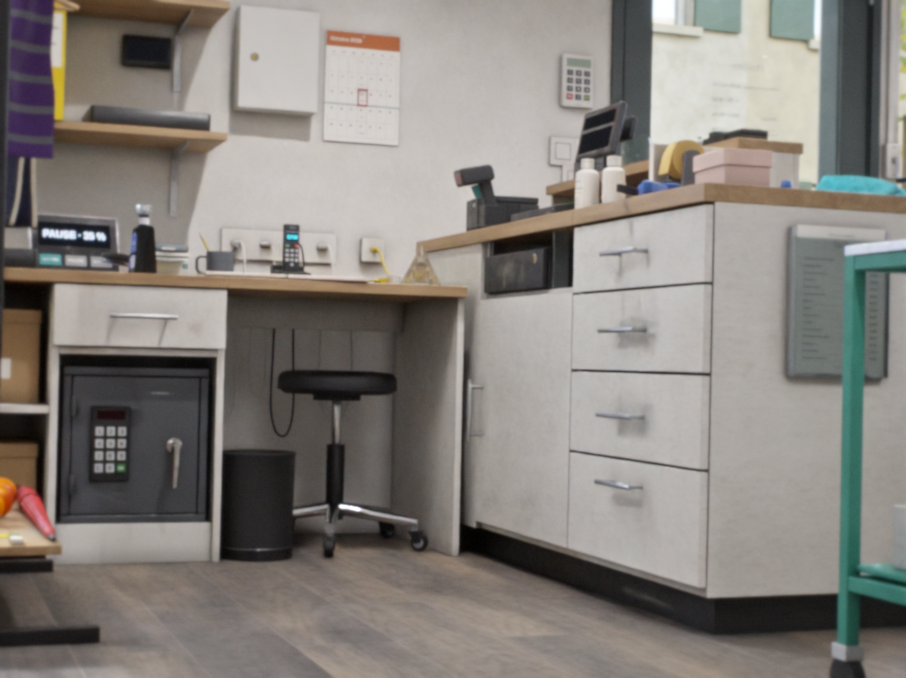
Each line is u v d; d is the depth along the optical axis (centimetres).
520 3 486.5
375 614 318.4
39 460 404.9
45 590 340.3
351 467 466.4
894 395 314.5
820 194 308.6
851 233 309.5
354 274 467.1
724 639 298.5
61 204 437.3
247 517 395.6
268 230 458.0
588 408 348.6
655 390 317.8
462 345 417.6
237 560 395.9
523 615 321.4
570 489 356.8
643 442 322.3
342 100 465.5
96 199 440.7
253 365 456.2
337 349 465.1
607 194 365.8
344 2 466.5
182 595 337.7
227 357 453.5
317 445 462.8
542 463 372.8
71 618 305.2
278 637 289.7
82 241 421.7
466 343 426.0
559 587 362.8
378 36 469.5
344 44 465.8
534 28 488.1
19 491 343.1
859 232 310.2
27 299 433.9
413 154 473.9
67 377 383.8
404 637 292.7
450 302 423.2
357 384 418.3
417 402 448.0
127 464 388.0
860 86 530.6
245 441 455.2
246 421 455.3
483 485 410.1
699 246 301.7
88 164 439.9
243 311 445.9
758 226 303.7
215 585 353.5
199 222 450.9
